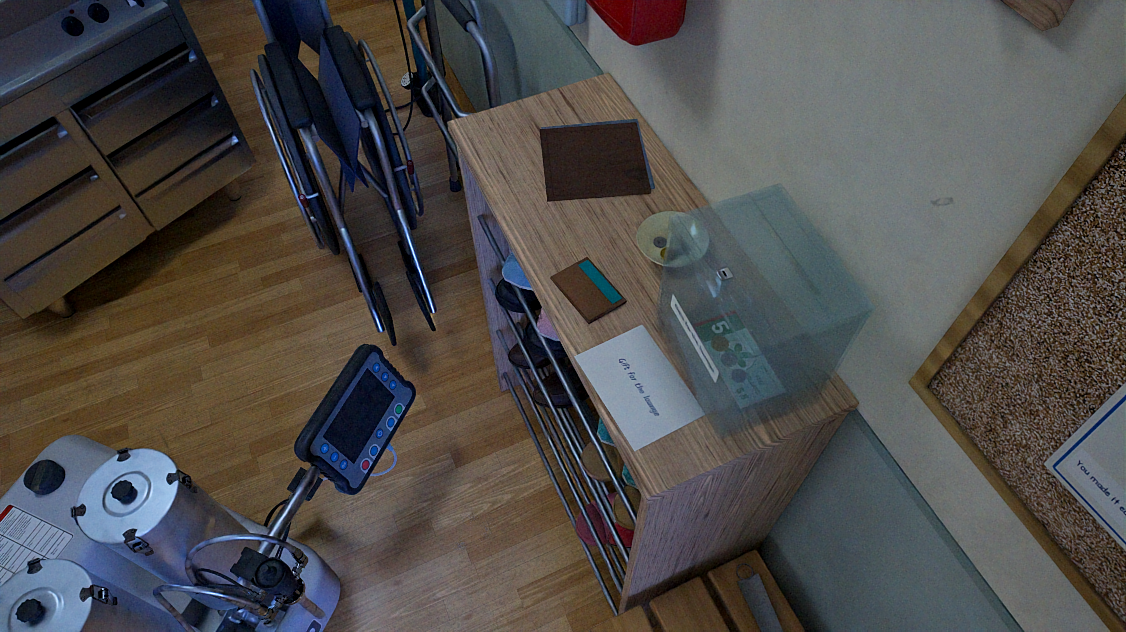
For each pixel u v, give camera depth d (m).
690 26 1.054
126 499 1.171
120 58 1.912
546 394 1.494
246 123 2.734
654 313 1.069
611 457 1.401
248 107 2.784
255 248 2.396
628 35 0.991
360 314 2.244
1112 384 0.610
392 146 1.985
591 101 1.330
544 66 1.716
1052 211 0.600
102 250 2.127
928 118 0.708
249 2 3.164
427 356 2.156
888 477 0.986
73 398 2.096
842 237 0.898
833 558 1.221
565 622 1.740
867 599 1.161
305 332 2.210
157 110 2.032
